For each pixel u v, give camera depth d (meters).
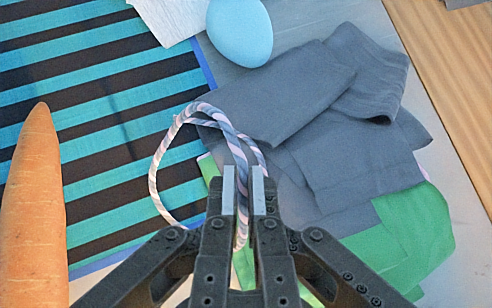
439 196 0.359
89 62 0.386
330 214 0.327
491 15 0.466
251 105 0.363
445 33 0.450
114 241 0.341
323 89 0.367
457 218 0.390
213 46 0.411
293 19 0.433
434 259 0.352
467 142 0.413
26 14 0.392
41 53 0.382
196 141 0.376
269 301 0.134
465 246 0.383
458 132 0.415
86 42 0.391
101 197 0.350
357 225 0.326
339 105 0.371
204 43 0.411
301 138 0.344
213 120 0.382
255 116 0.357
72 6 0.401
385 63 0.414
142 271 0.148
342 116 0.361
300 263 0.166
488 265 0.380
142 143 0.369
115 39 0.396
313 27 0.433
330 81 0.372
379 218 0.332
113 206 0.349
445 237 0.358
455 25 0.455
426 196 0.358
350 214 0.327
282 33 0.426
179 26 0.399
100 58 0.388
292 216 0.330
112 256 0.337
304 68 0.382
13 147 0.353
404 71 0.403
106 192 0.352
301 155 0.334
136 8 0.395
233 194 0.184
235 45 0.366
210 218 0.171
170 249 0.157
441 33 0.449
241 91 0.369
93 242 0.339
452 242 0.361
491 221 0.392
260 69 0.382
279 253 0.157
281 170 0.335
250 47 0.365
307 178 0.327
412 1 0.457
